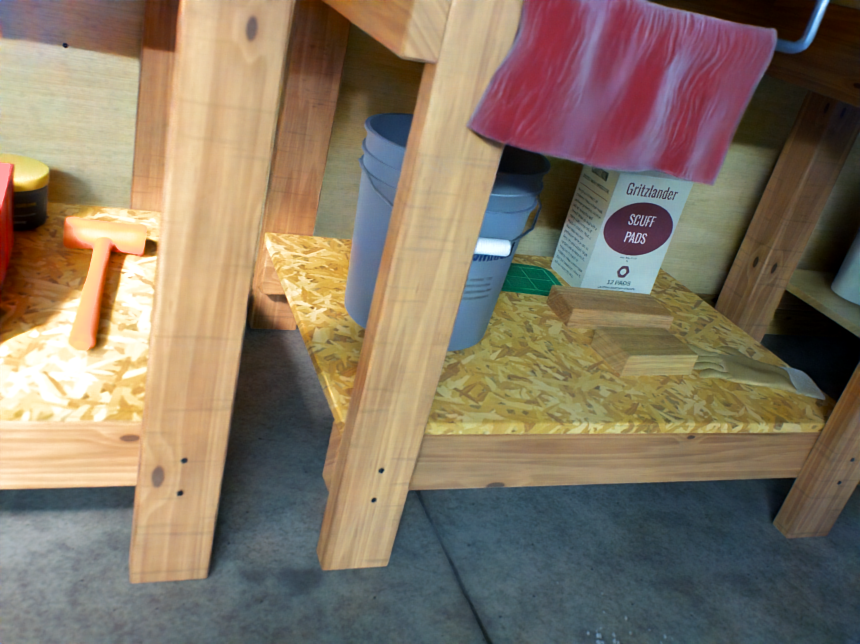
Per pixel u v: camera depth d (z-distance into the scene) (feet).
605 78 2.517
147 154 4.320
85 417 2.807
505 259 3.785
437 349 2.962
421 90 2.564
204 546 3.084
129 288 3.622
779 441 4.041
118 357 3.112
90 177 4.574
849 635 3.700
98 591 3.011
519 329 4.293
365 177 3.717
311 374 4.703
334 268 4.478
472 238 2.776
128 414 2.853
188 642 2.899
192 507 2.976
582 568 3.712
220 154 2.375
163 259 2.479
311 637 3.035
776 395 4.257
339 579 3.326
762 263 5.718
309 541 3.484
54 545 3.160
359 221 3.813
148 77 4.135
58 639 2.795
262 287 4.770
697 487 4.525
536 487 4.194
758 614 3.693
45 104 4.320
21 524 3.219
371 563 3.405
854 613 3.847
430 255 2.758
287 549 3.413
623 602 3.570
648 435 3.729
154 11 3.995
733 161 5.881
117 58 4.317
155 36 4.052
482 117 2.510
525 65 2.410
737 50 2.631
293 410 4.337
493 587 3.478
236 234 2.511
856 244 5.716
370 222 3.711
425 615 3.254
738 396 4.146
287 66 4.381
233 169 2.408
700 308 5.174
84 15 4.171
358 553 3.353
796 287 5.801
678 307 5.103
